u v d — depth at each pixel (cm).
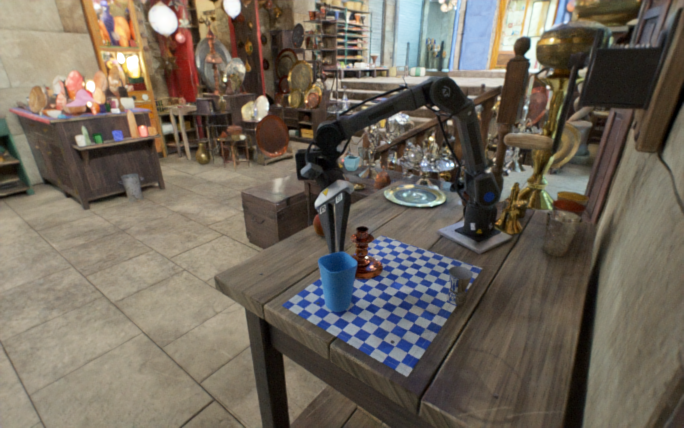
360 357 54.9
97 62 422.9
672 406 22.5
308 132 593.6
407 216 105.8
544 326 61.5
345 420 109.7
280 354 87.5
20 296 205.7
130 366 158.2
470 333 59.9
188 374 154.8
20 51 358.7
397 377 51.4
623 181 91.9
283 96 615.0
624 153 123.8
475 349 56.5
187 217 312.5
